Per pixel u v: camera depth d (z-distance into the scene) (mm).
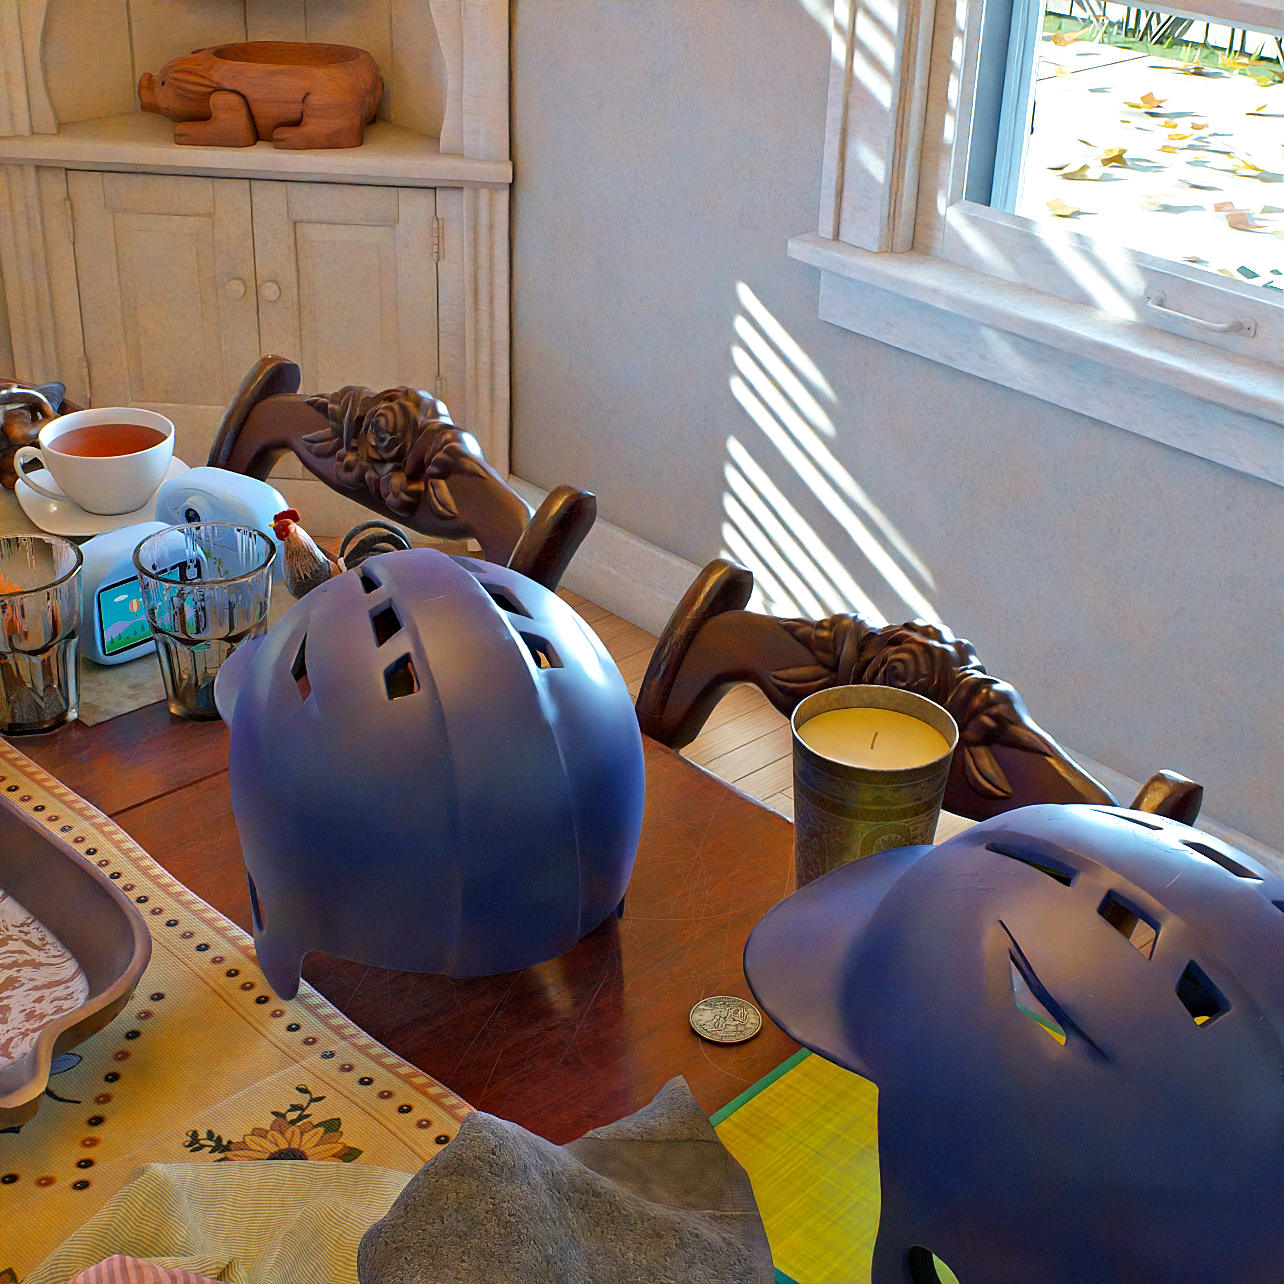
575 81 2840
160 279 3133
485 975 1003
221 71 2985
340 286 3115
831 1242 930
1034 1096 781
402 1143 982
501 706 971
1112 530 2391
